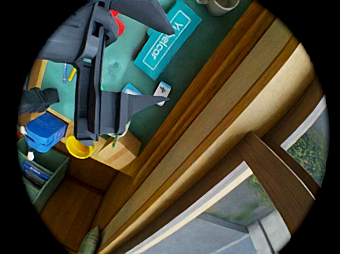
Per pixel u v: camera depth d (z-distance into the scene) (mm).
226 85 383
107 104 89
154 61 414
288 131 228
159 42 388
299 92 231
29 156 429
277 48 256
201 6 367
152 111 527
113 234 540
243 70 340
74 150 512
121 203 720
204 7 369
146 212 393
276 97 236
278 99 238
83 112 99
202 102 465
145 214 398
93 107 87
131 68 452
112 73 457
